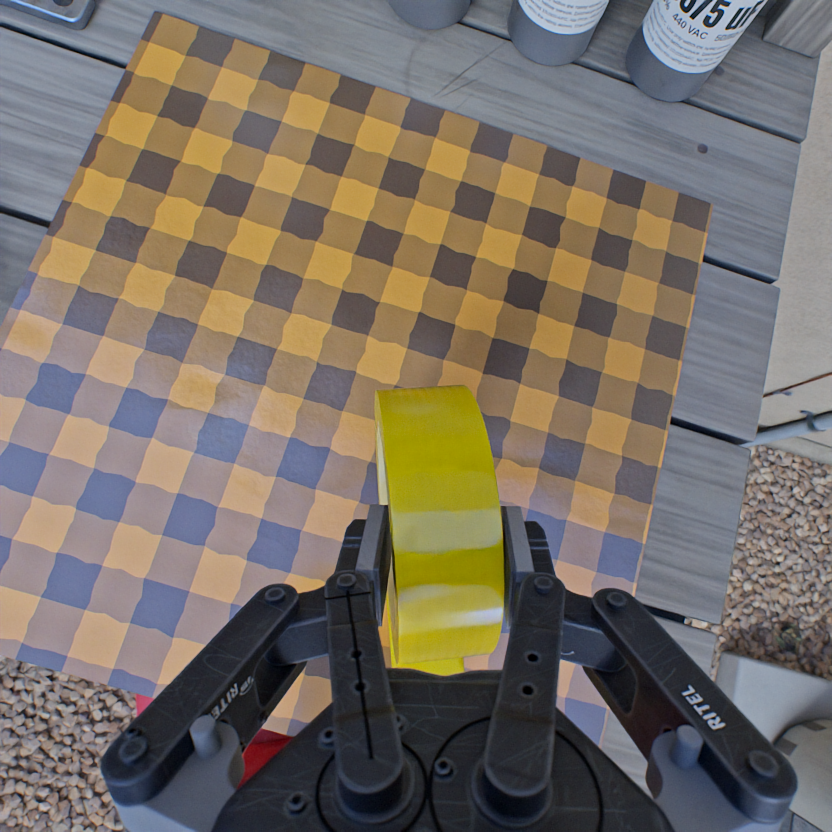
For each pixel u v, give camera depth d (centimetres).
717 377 31.3
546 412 29.6
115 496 26.4
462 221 31.0
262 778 10.6
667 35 30.4
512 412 29.4
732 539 29.7
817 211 55.3
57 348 27.3
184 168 29.7
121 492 26.4
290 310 29.0
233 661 13.0
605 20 34.8
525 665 12.3
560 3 29.6
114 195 29.0
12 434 26.3
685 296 31.8
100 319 27.8
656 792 11.5
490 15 33.8
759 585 118.7
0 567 25.2
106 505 26.3
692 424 30.9
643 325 31.2
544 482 28.9
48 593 25.3
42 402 26.7
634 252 31.9
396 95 32.0
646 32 31.6
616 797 10.2
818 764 95.2
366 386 28.7
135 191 29.1
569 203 32.0
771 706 107.2
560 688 27.2
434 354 29.4
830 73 42.1
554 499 28.8
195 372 27.8
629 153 33.2
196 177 29.7
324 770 10.7
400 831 9.7
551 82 33.5
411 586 17.3
